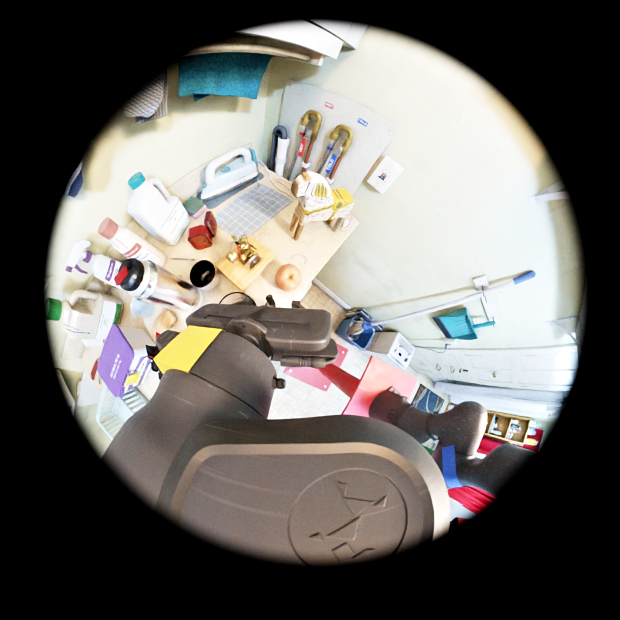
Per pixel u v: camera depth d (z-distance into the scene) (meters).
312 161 0.458
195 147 0.257
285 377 1.210
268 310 0.191
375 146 0.300
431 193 0.324
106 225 0.100
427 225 0.419
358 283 1.019
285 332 0.148
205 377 0.062
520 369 0.348
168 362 0.059
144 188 0.159
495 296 0.361
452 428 0.174
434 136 0.183
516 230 0.174
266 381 0.095
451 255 0.428
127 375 0.155
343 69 0.117
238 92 0.137
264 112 0.317
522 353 0.310
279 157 0.462
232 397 0.063
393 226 0.522
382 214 0.511
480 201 0.223
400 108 0.168
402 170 0.309
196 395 0.051
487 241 0.281
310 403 1.217
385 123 0.222
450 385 1.419
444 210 0.334
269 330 0.150
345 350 1.419
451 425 0.182
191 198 0.368
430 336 0.917
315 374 1.283
